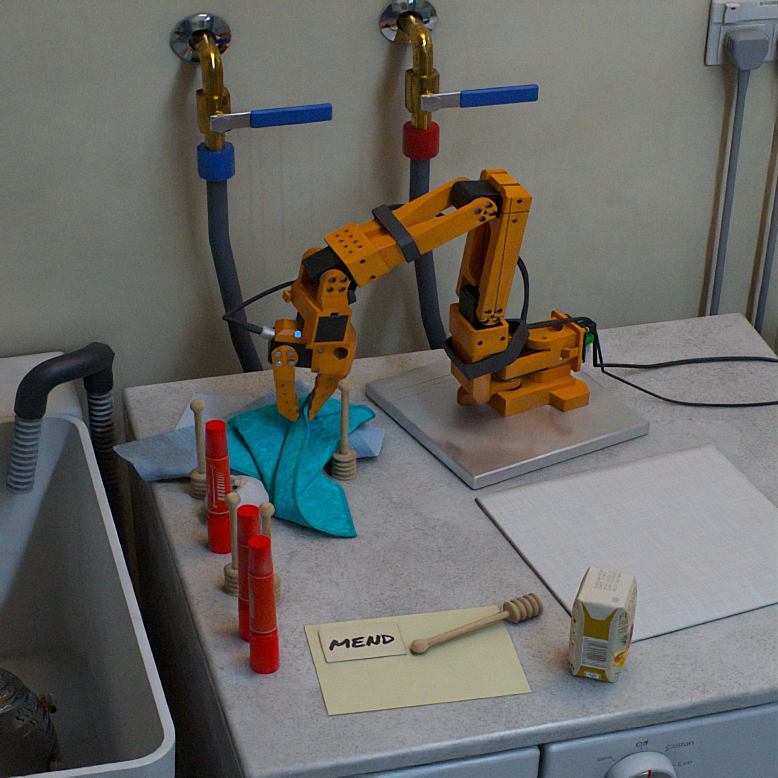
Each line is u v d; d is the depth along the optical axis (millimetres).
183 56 1728
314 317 1636
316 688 1508
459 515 1693
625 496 1710
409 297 1959
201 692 1620
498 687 1509
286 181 1840
